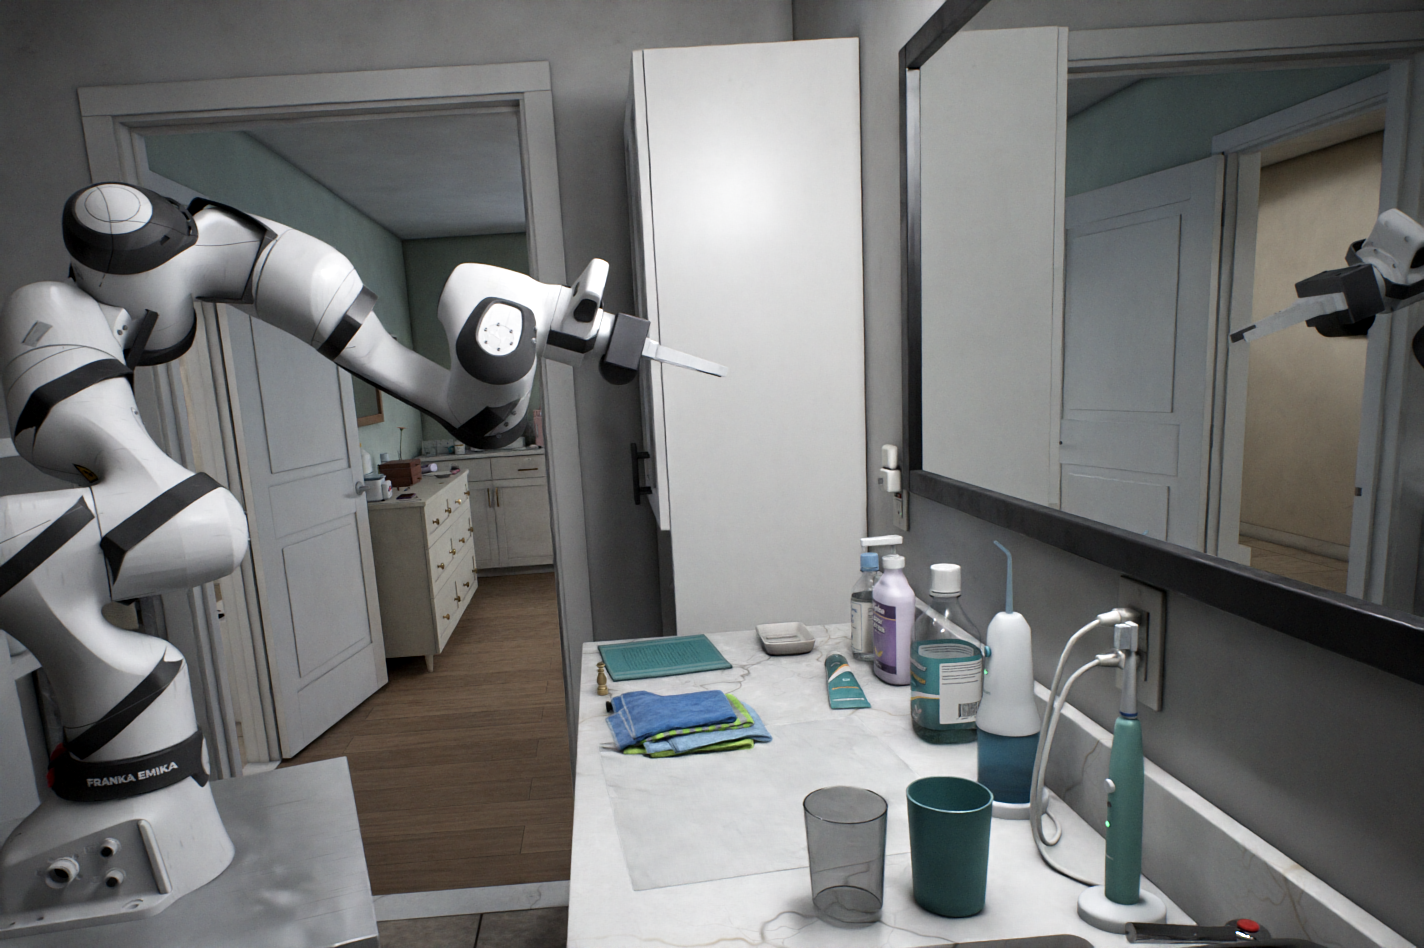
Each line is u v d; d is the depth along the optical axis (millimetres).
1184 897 813
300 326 1047
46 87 2087
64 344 899
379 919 2500
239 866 931
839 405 1748
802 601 1816
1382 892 626
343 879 894
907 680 1414
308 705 3761
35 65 2078
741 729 1241
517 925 2437
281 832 998
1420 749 588
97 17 2065
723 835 1001
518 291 1085
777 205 1677
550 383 2242
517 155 4419
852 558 1804
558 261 2191
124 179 2129
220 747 2402
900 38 1431
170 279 982
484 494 6634
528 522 6684
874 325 1666
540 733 3742
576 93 2136
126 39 2076
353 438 4212
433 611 4538
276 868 923
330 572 3975
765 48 1627
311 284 1020
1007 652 981
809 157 1664
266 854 952
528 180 2166
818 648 1629
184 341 1069
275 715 3614
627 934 837
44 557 802
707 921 849
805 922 838
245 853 957
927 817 817
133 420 909
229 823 1027
